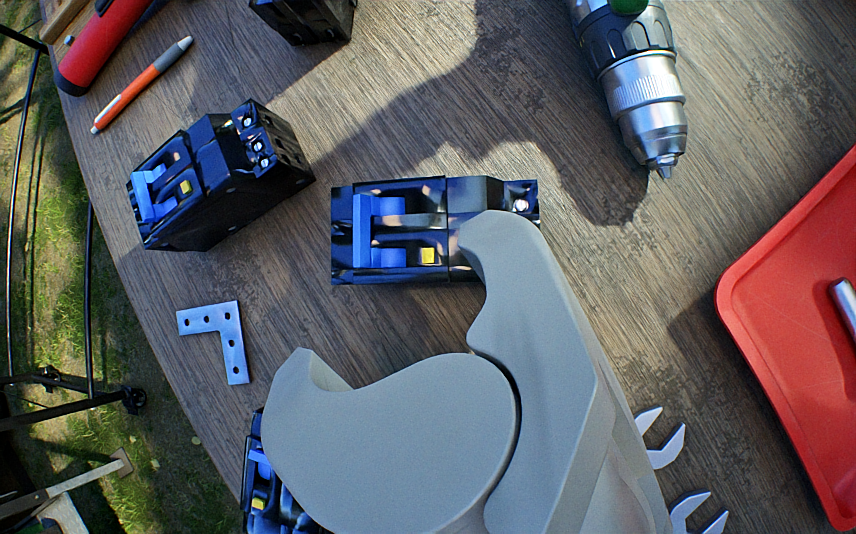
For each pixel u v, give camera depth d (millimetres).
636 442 99
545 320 83
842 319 208
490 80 268
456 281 203
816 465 185
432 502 66
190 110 319
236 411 298
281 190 276
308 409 109
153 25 337
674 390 236
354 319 281
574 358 72
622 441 98
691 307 236
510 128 264
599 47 214
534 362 77
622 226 248
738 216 231
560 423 64
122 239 329
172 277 315
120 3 303
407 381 94
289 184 274
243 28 312
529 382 74
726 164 234
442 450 74
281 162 245
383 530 67
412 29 281
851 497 186
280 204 296
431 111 276
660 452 229
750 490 219
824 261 213
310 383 120
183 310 306
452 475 68
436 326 269
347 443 90
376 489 75
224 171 233
